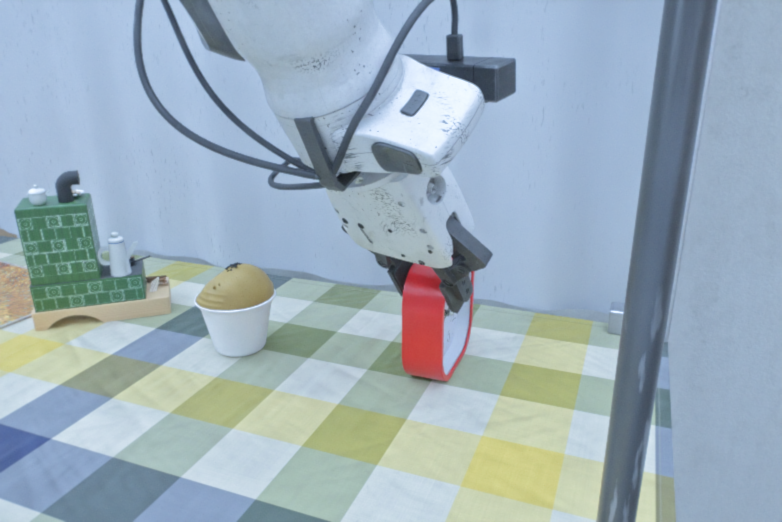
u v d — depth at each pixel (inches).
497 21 25.48
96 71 33.77
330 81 13.81
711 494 39.17
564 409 20.80
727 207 33.57
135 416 20.66
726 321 35.49
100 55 33.54
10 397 21.85
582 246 27.49
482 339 25.71
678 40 8.83
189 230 35.39
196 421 20.35
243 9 12.47
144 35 32.06
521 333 26.20
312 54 13.21
